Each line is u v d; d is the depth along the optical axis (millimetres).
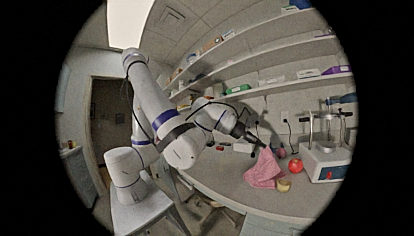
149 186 323
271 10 322
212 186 273
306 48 201
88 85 462
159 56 1309
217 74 669
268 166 226
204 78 729
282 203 106
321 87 243
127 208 135
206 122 309
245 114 714
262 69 567
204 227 364
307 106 342
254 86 638
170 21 669
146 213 151
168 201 246
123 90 1671
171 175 655
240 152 563
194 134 213
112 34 428
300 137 371
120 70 859
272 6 291
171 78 1349
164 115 192
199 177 342
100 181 418
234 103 786
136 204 176
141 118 375
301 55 273
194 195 839
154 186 332
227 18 684
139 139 354
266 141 566
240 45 573
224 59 800
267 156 239
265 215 103
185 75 1089
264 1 313
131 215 113
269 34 383
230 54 712
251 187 224
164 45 1069
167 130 181
